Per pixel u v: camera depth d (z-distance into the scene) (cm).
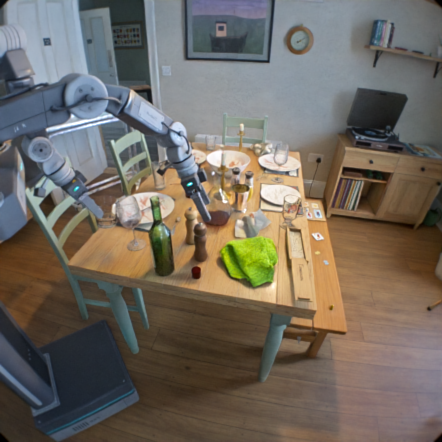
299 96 236.8
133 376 132.1
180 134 69.0
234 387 129.5
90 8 438.4
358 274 195.7
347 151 215.2
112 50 410.6
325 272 135.4
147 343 148.1
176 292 89.6
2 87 216.6
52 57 218.8
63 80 48.8
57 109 46.6
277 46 216.7
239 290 86.7
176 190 141.1
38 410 92.3
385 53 200.8
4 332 78.0
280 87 235.7
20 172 66.1
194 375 134.2
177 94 257.8
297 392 127.3
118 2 437.9
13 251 206.2
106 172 330.2
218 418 117.2
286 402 123.4
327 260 142.8
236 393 127.1
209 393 126.8
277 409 120.7
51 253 206.5
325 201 282.5
